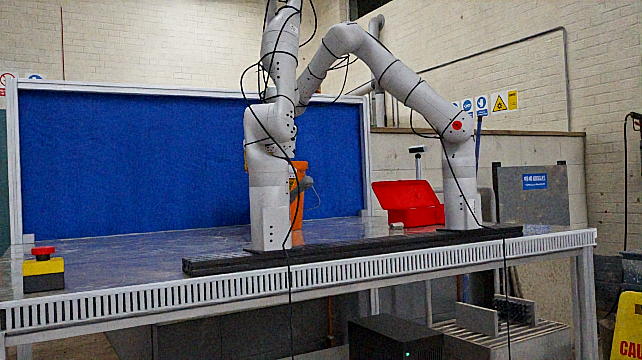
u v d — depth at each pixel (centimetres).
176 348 235.2
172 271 112.2
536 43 433.5
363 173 275.4
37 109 207.3
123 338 312.0
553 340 256.4
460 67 508.6
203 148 237.5
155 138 229.2
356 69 664.4
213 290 101.3
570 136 390.8
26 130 204.6
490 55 475.9
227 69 673.9
